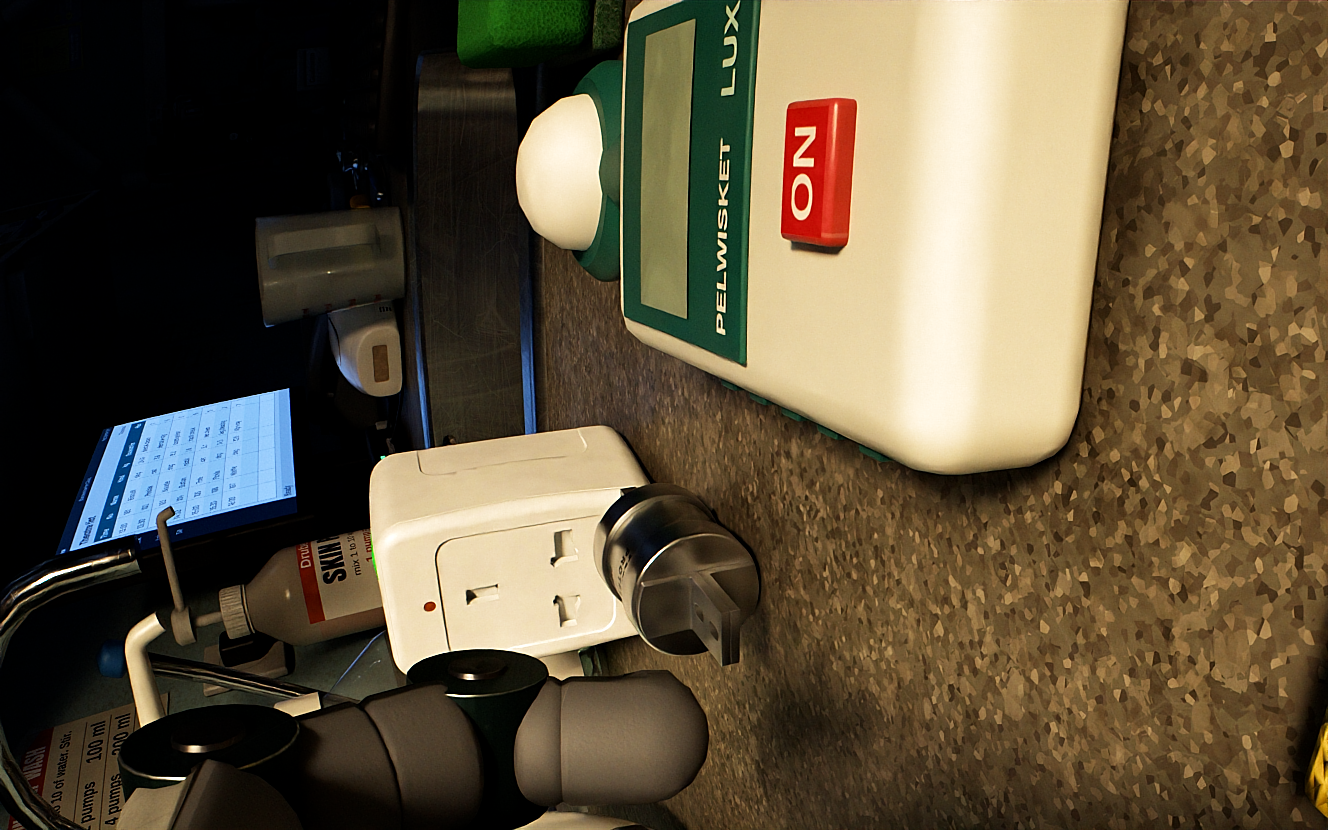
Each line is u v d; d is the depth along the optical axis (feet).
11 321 2.833
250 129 6.690
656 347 0.553
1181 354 0.351
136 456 2.665
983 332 0.335
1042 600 0.453
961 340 0.333
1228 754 0.390
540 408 1.099
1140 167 0.338
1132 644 0.415
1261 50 0.283
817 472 0.588
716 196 0.412
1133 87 0.327
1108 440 0.393
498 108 1.805
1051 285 0.341
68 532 2.212
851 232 0.341
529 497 0.732
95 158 6.379
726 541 0.661
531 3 0.618
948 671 0.531
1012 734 0.501
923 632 0.540
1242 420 0.339
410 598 0.710
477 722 0.284
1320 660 0.343
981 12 0.274
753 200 0.393
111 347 4.726
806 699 0.685
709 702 0.853
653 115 0.447
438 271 1.949
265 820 0.199
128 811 0.184
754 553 0.693
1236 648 0.372
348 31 2.664
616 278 0.636
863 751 0.636
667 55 0.419
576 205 0.573
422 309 1.979
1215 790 0.401
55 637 2.414
